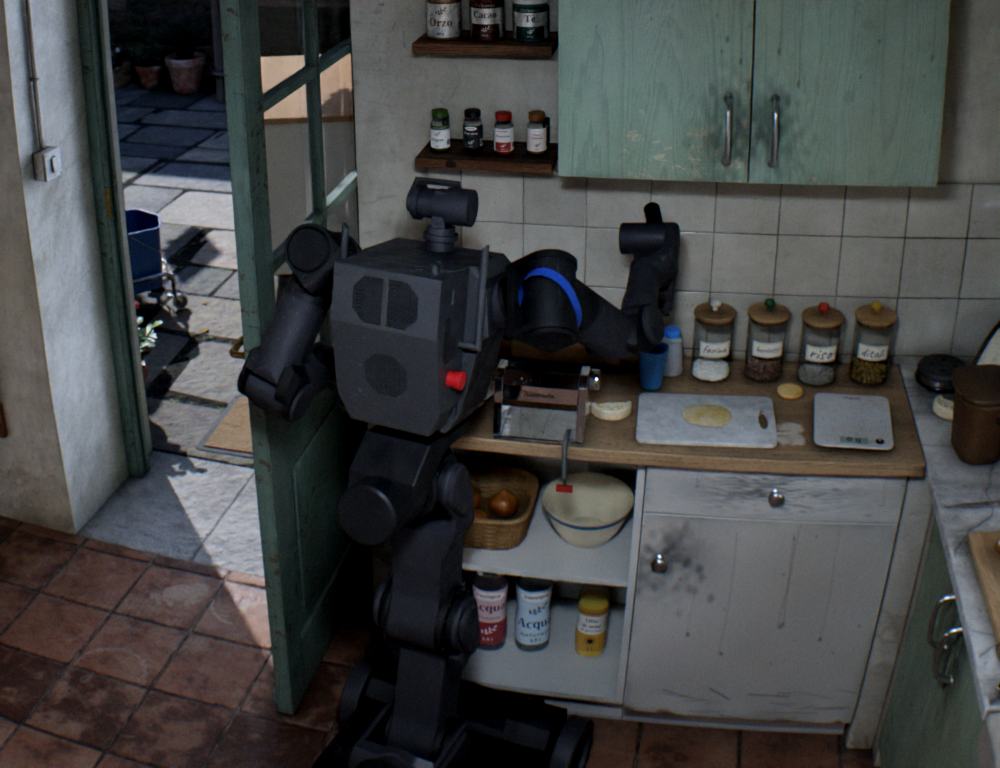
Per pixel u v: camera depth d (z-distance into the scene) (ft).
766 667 7.023
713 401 7.426
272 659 8.702
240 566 10.059
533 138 7.975
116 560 10.134
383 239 8.875
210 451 12.188
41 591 9.599
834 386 7.486
